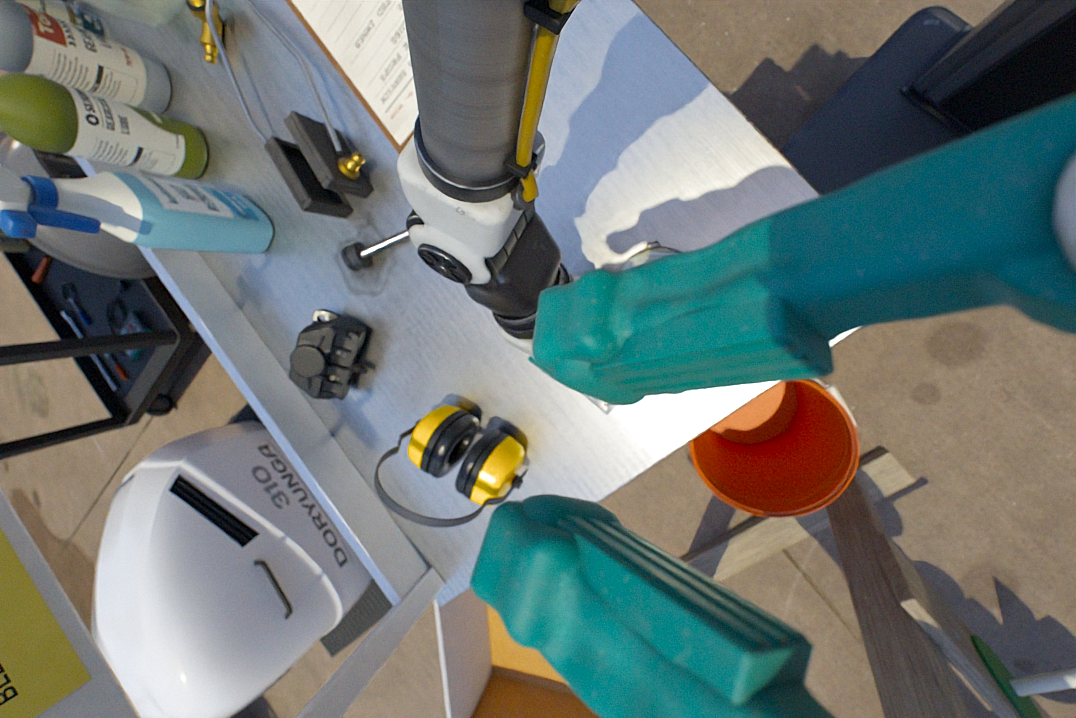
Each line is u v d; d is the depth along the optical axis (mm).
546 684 1551
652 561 58
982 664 687
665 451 489
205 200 562
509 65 130
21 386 2521
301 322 648
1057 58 554
